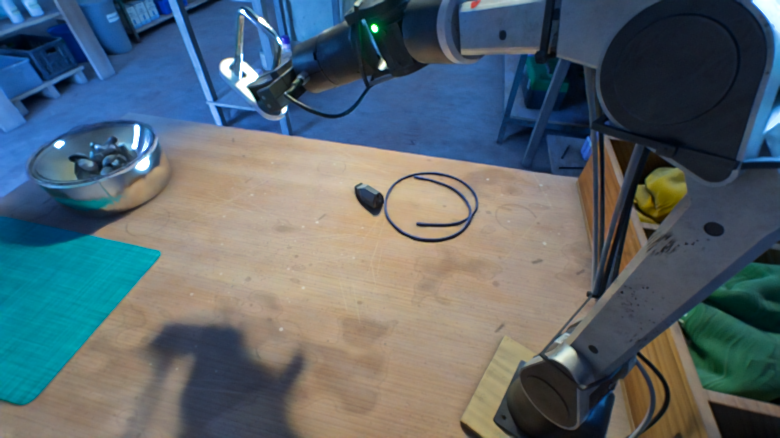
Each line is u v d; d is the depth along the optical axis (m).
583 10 0.180
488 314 0.522
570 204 0.692
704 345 0.398
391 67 0.351
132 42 3.450
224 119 2.334
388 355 0.478
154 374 0.458
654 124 0.159
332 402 0.436
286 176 0.747
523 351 0.474
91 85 2.794
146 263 0.581
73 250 0.600
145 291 0.546
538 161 2.128
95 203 0.628
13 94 2.391
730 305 0.399
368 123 2.420
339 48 0.353
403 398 0.440
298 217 0.661
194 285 0.554
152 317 0.515
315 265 0.583
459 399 0.439
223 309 0.525
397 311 0.525
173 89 2.756
